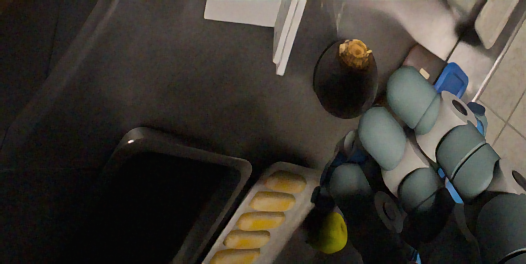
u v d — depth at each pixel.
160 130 0.302
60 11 0.407
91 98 0.244
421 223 0.153
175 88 0.298
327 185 0.248
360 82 0.374
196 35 0.295
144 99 0.278
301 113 0.446
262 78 0.374
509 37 0.654
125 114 0.269
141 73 0.268
